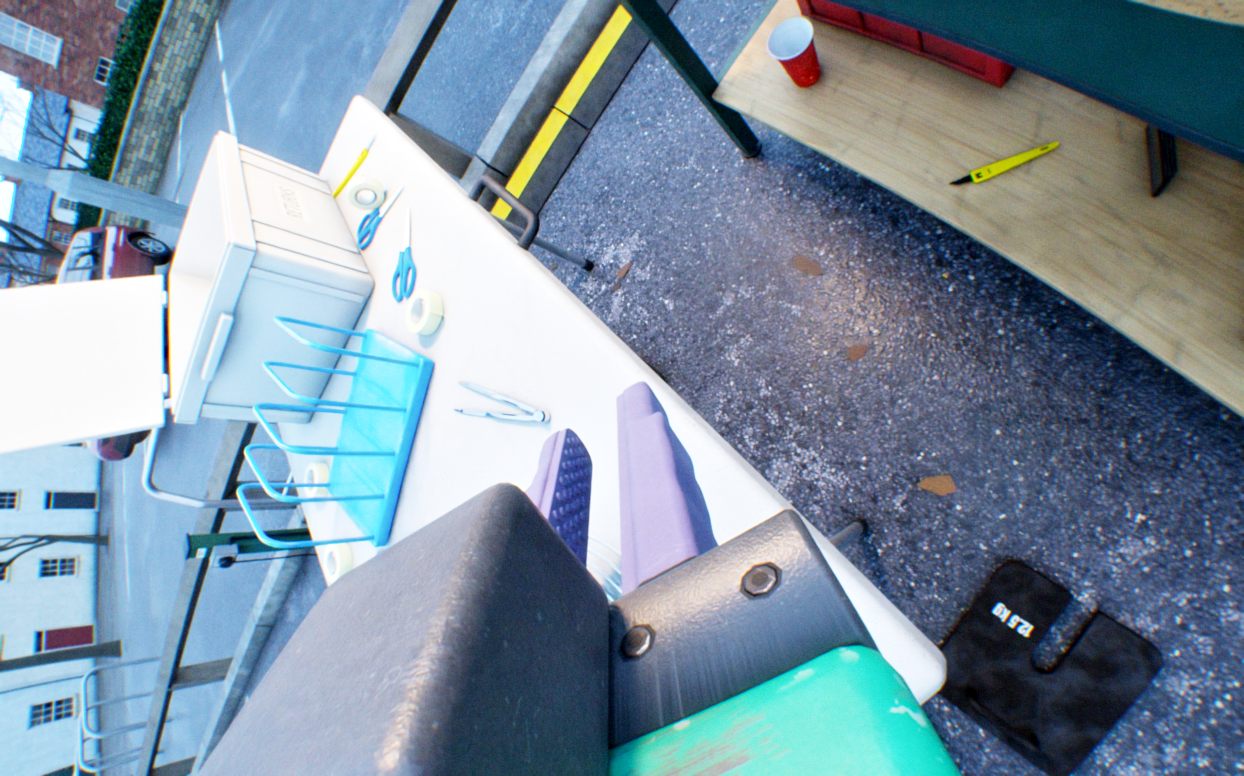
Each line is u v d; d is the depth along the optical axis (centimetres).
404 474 60.8
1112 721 62.8
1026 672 71.5
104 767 407.9
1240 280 47.2
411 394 58.8
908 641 27.5
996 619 75.7
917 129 73.0
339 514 70.4
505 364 51.8
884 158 75.8
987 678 74.8
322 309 69.1
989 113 66.7
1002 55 32.0
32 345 63.3
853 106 79.7
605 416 43.0
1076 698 66.4
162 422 63.7
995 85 65.4
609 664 5.1
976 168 67.3
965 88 69.1
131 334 72.4
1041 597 72.2
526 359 50.0
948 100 70.5
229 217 58.8
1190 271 50.4
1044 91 62.2
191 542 174.3
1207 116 23.0
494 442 51.2
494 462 50.8
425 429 59.2
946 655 79.3
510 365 51.3
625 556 8.5
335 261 68.3
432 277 62.8
